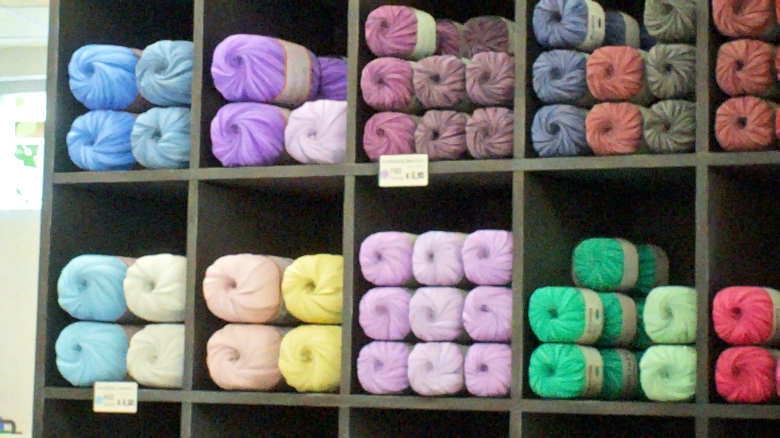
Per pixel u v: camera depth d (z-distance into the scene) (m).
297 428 3.163
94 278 3.021
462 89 2.813
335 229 3.259
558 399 2.751
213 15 3.019
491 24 2.936
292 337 2.874
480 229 3.147
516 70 2.765
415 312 2.783
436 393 2.766
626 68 2.692
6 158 8.658
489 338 2.747
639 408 2.632
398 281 2.823
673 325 2.628
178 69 3.005
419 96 2.830
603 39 2.798
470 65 2.788
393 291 2.816
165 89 3.013
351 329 2.830
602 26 2.796
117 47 3.092
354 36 2.881
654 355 2.630
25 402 8.290
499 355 2.729
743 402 2.589
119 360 3.025
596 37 2.779
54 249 3.076
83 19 3.160
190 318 2.945
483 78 2.784
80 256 3.128
